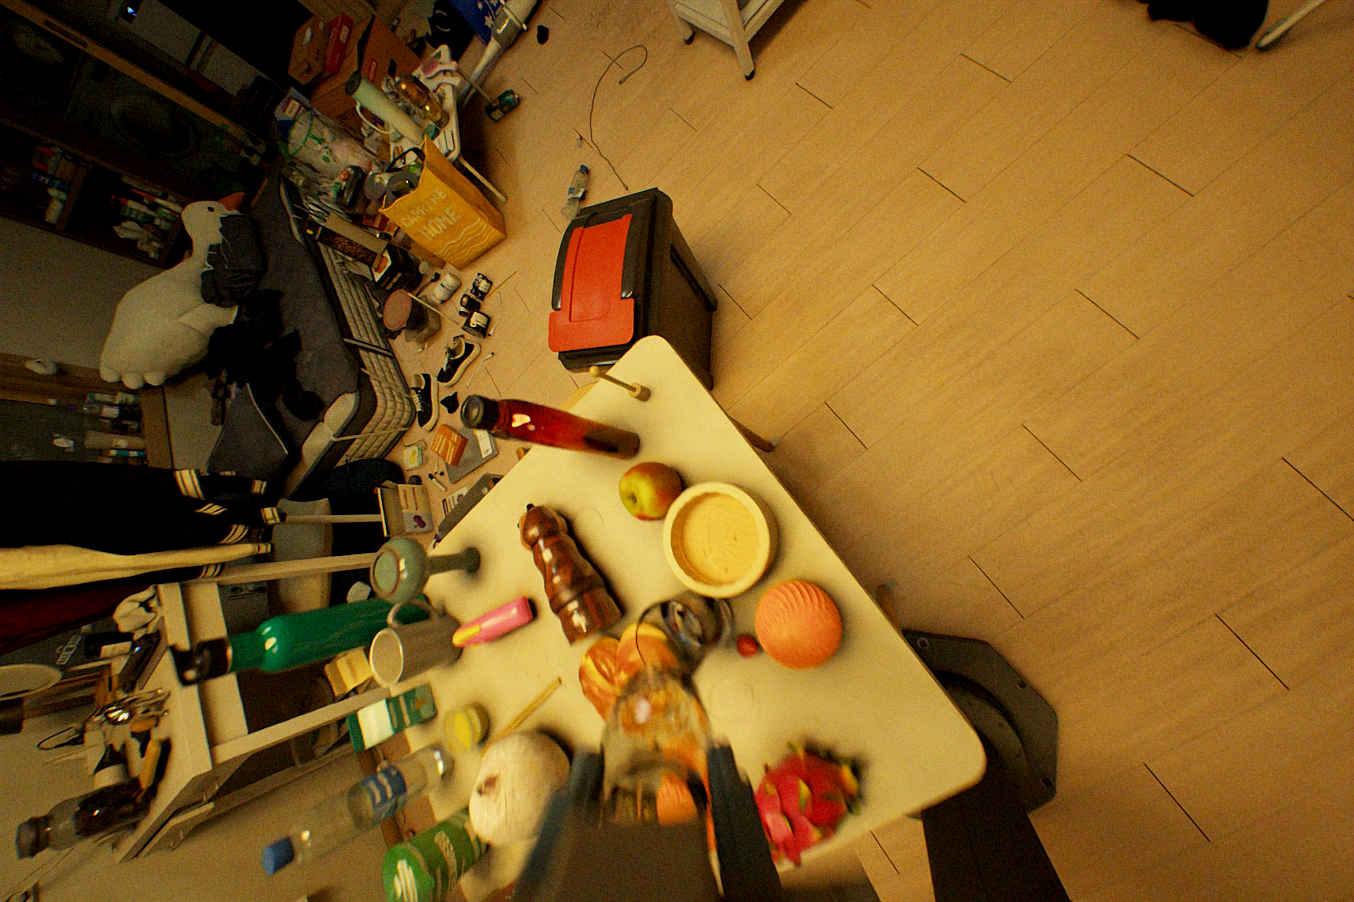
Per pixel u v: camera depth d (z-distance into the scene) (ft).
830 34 4.057
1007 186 3.308
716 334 4.250
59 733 3.742
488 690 1.938
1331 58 2.531
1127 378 2.890
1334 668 2.320
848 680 1.326
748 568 1.449
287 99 7.633
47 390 5.693
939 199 3.512
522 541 1.675
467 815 1.825
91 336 6.320
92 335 6.340
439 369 6.005
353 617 1.813
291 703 5.498
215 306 6.854
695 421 1.635
